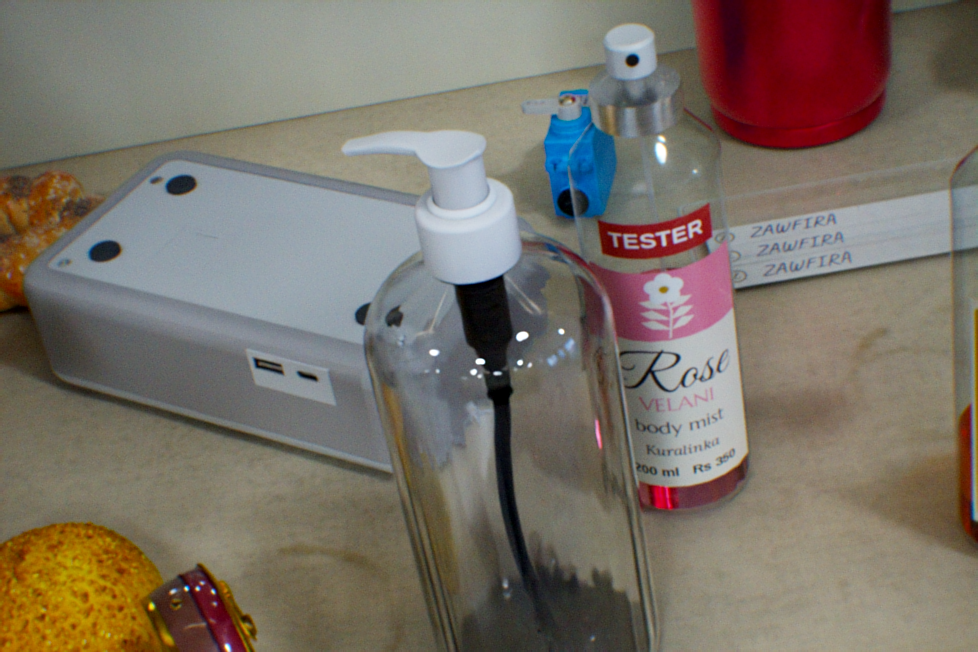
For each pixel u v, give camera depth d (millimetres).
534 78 917
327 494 703
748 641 616
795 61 802
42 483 734
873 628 612
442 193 516
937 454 670
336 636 646
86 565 640
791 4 786
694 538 656
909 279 750
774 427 694
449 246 518
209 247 749
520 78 918
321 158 889
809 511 658
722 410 639
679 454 644
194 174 794
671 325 612
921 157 815
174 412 749
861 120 832
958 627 607
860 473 669
